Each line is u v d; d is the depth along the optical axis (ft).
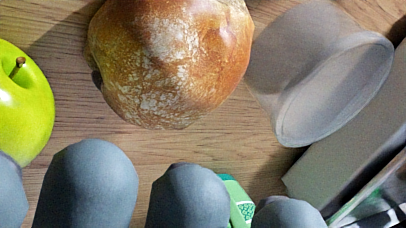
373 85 1.328
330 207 1.523
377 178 1.316
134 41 0.607
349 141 1.393
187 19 0.620
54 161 0.199
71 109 0.843
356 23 1.120
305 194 1.527
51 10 0.648
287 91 1.216
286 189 1.743
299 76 1.185
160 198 0.235
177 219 0.228
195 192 0.232
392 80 1.275
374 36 1.224
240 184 1.575
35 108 0.556
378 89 1.314
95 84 0.752
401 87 1.250
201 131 1.153
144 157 1.113
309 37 1.062
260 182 1.661
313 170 1.504
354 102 1.383
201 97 0.680
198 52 0.654
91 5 0.680
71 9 0.666
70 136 0.904
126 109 0.705
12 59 0.579
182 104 0.674
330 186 1.444
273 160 1.555
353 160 1.377
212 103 0.714
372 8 1.101
